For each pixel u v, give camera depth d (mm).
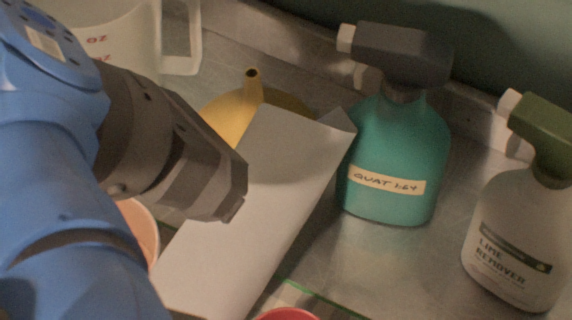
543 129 822
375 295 1029
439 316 1018
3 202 487
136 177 708
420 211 1035
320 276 1039
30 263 446
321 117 1030
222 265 927
